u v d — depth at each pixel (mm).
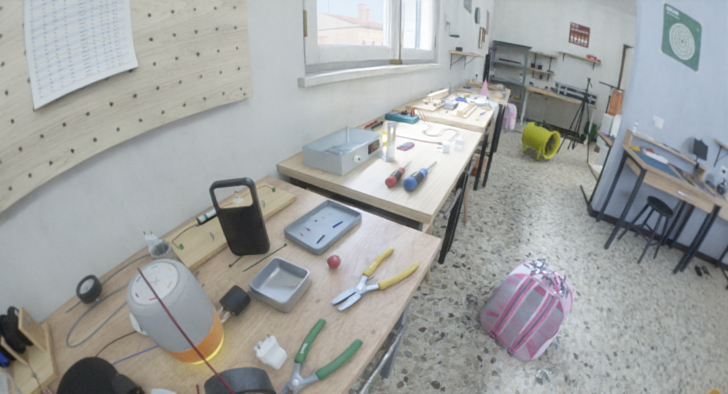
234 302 326
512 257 1437
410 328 1080
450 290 1261
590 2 2648
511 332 897
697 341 467
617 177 1441
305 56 749
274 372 269
